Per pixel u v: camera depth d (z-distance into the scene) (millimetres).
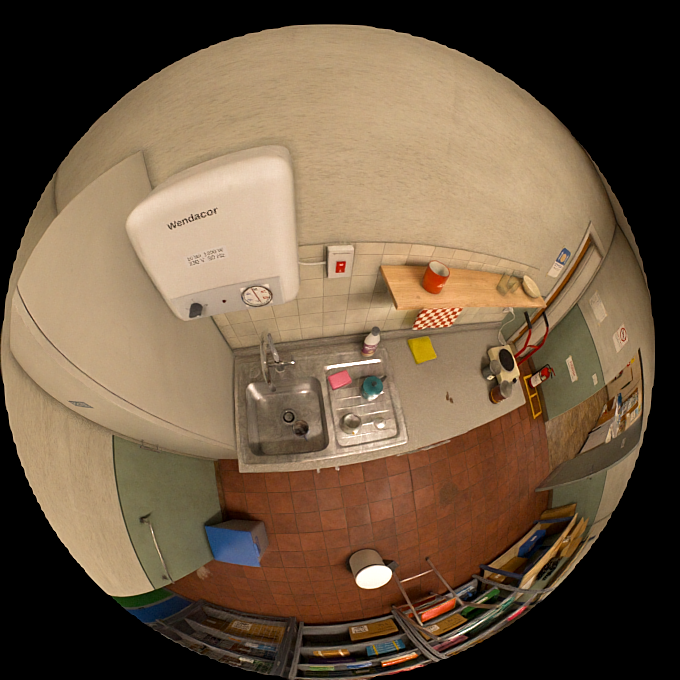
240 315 892
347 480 1647
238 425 976
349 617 822
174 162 280
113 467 473
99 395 225
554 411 1588
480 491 1502
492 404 1031
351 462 918
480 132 235
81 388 191
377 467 1698
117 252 262
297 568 1207
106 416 352
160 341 478
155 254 295
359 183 478
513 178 349
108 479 404
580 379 1137
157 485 753
